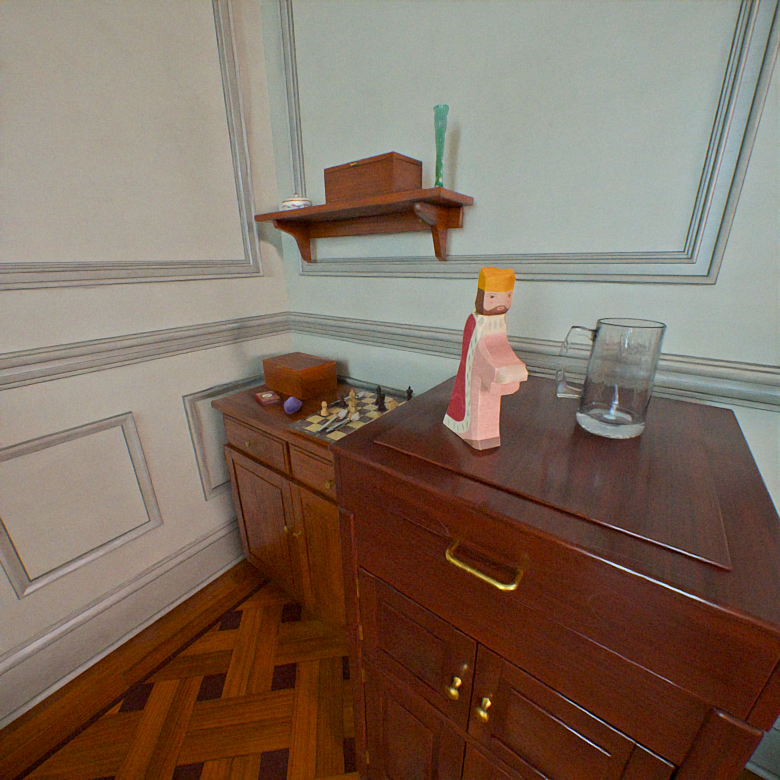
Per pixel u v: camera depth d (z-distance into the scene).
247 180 1.312
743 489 0.425
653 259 0.765
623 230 0.791
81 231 0.973
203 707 1.065
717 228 0.692
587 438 0.545
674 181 0.717
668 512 0.382
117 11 0.938
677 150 0.702
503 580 0.419
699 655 0.309
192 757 0.953
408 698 0.627
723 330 0.735
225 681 1.133
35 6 0.821
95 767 0.931
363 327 1.309
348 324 1.350
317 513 1.058
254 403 1.239
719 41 0.627
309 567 1.190
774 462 0.741
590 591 0.356
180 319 1.228
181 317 1.230
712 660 0.303
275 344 1.565
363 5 1.004
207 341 1.303
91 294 1.019
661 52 0.676
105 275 1.029
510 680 0.462
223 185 1.255
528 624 0.420
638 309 0.814
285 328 1.576
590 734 0.408
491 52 0.848
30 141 0.861
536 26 0.782
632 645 0.344
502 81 0.852
